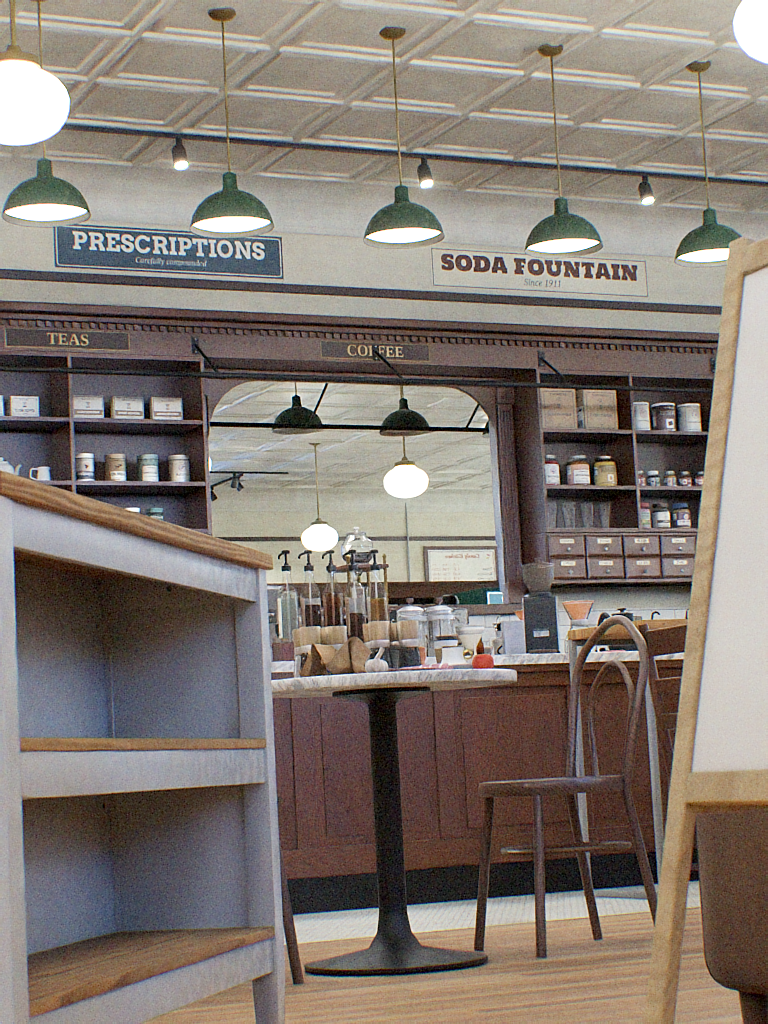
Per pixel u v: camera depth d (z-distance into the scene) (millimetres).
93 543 2967
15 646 2647
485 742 8253
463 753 8210
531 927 6656
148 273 11047
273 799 3738
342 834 7950
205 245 11201
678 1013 4286
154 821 3763
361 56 9375
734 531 2483
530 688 8374
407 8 8800
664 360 11986
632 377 11910
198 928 3726
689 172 11541
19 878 2602
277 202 11357
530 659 8360
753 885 3339
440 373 11602
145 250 11054
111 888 3748
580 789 5703
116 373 10146
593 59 9610
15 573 3430
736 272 2587
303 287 11390
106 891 3723
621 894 7749
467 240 11868
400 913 5596
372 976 5369
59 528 2843
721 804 2405
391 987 5084
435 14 8869
